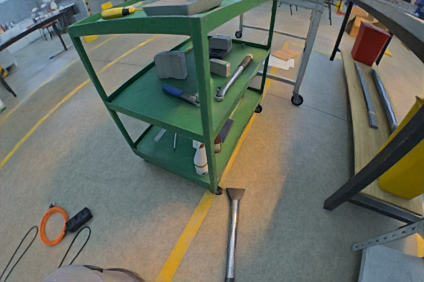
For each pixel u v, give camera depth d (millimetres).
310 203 859
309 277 645
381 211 638
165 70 711
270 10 3437
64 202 863
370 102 1025
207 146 536
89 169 1005
